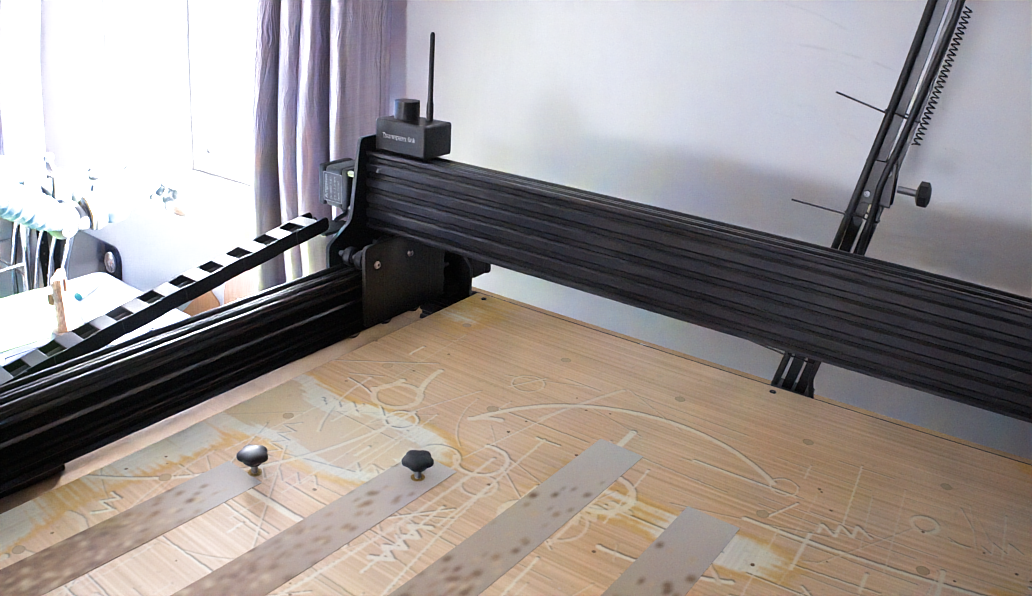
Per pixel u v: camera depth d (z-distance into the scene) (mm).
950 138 971
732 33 1097
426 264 1048
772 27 1064
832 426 823
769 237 759
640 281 829
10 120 2031
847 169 1057
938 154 984
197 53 2024
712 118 1147
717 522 662
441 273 1081
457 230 948
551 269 882
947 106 962
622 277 838
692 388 888
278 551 589
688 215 812
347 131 1340
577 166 1293
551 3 1242
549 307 1396
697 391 882
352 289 960
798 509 683
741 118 1123
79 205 1731
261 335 868
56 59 2177
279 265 1584
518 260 905
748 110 1114
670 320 1271
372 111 1388
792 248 738
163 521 605
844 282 705
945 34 720
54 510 597
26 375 682
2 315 1722
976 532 650
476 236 933
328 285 923
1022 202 938
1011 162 934
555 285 1377
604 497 689
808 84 1057
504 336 985
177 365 789
